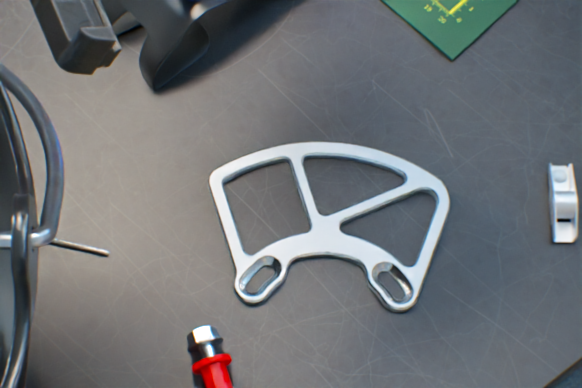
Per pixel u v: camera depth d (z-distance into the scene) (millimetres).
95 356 681
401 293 697
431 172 723
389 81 744
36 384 674
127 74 742
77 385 675
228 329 688
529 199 719
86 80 740
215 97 738
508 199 718
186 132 730
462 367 682
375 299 695
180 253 703
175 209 712
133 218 710
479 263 704
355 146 722
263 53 749
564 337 689
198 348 675
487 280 701
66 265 699
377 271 698
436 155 727
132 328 687
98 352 682
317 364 682
